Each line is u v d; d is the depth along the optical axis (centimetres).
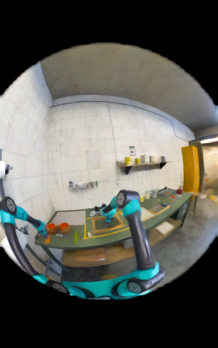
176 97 86.0
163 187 160.9
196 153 152.6
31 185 66.6
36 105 57.8
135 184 141.9
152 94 107.6
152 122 152.8
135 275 9.7
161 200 106.7
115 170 133.0
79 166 120.6
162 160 141.4
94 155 125.1
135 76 67.8
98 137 126.0
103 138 127.8
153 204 102.3
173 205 80.5
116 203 42.5
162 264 36.8
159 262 43.4
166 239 83.2
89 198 124.5
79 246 45.5
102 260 65.3
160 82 63.4
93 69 54.3
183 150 176.4
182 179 186.4
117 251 80.8
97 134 125.5
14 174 40.6
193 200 152.5
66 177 116.4
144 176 146.1
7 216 11.6
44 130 98.4
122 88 105.1
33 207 61.0
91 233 63.8
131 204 33.8
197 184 158.2
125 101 136.9
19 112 32.5
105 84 93.7
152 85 79.9
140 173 143.9
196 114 100.2
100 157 127.4
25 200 50.8
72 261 58.1
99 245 48.4
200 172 159.6
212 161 134.5
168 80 47.7
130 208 32.6
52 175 111.0
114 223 78.3
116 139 132.7
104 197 129.8
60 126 111.1
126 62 37.2
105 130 128.3
